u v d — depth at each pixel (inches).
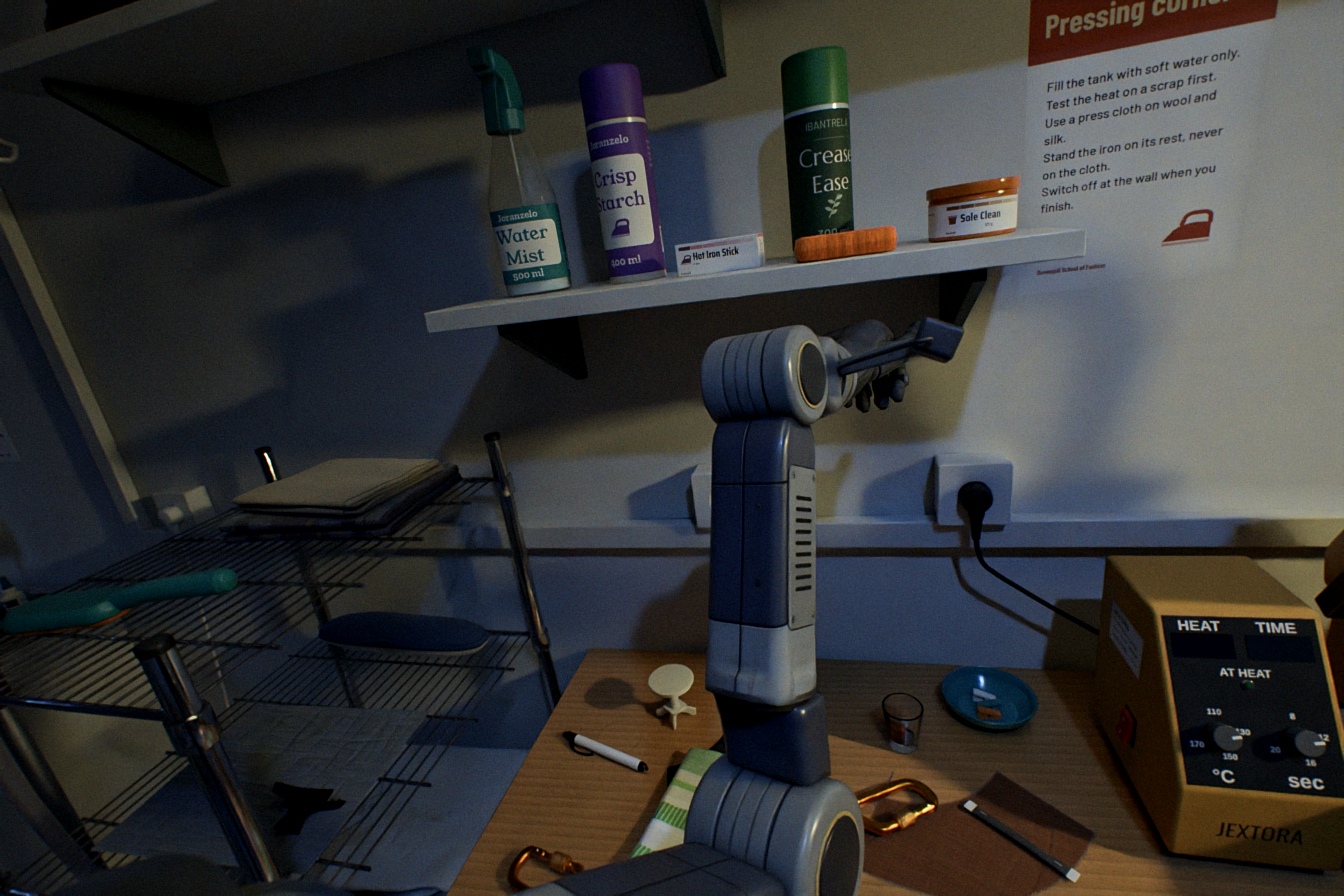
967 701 32.27
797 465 15.12
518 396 36.77
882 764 29.47
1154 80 24.58
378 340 37.88
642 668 38.71
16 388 47.56
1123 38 24.38
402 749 46.24
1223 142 24.70
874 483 33.14
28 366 46.40
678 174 30.29
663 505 36.84
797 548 14.86
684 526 35.80
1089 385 28.94
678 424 34.81
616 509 37.76
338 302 37.67
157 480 47.13
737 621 14.76
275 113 34.48
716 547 15.35
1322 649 21.77
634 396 34.90
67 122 38.12
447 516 41.25
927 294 29.34
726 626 14.92
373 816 40.82
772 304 31.28
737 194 29.93
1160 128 25.04
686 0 27.70
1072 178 26.34
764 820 14.27
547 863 26.98
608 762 31.90
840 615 36.39
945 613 34.68
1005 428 30.52
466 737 48.33
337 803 28.59
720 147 29.41
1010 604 33.55
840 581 35.63
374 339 37.93
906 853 25.16
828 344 17.08
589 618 41.19
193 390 43.08
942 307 28.27
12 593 48.12
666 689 32.84
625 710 35.36
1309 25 22.99
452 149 32.67
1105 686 28.21
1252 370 27.13
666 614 39.51
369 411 39.90
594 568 39.69
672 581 38.53
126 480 47.29
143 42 26.16
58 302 43.42
